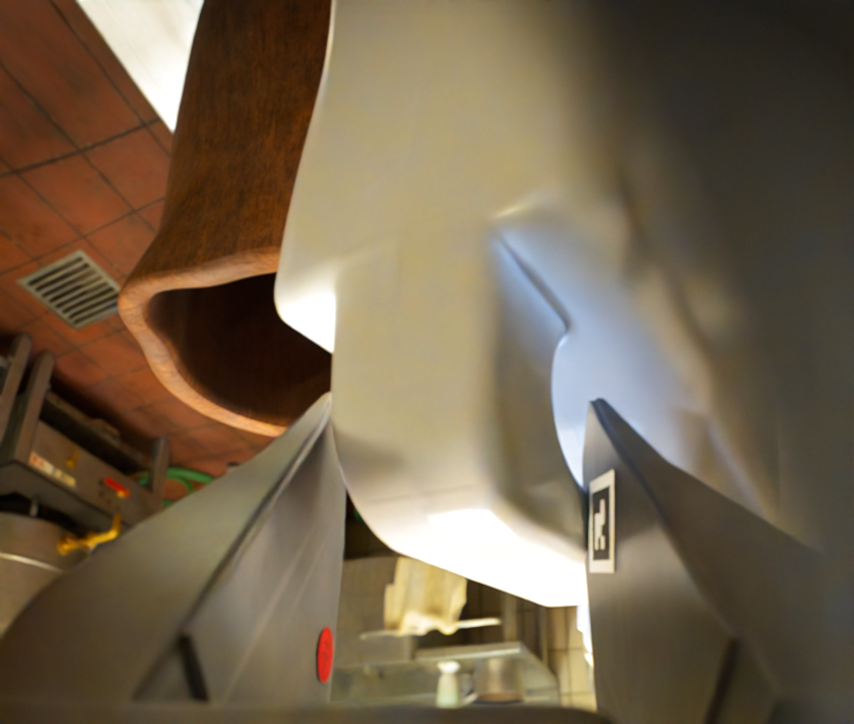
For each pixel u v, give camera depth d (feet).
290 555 0.299
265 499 0.276
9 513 5.424
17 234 4.154
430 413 0.314
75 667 0.189
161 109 0.949
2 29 3.256
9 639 0.198
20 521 5.457
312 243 0.363
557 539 0.365
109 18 0.865
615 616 0.340
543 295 0.350
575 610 7.565
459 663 6.107
